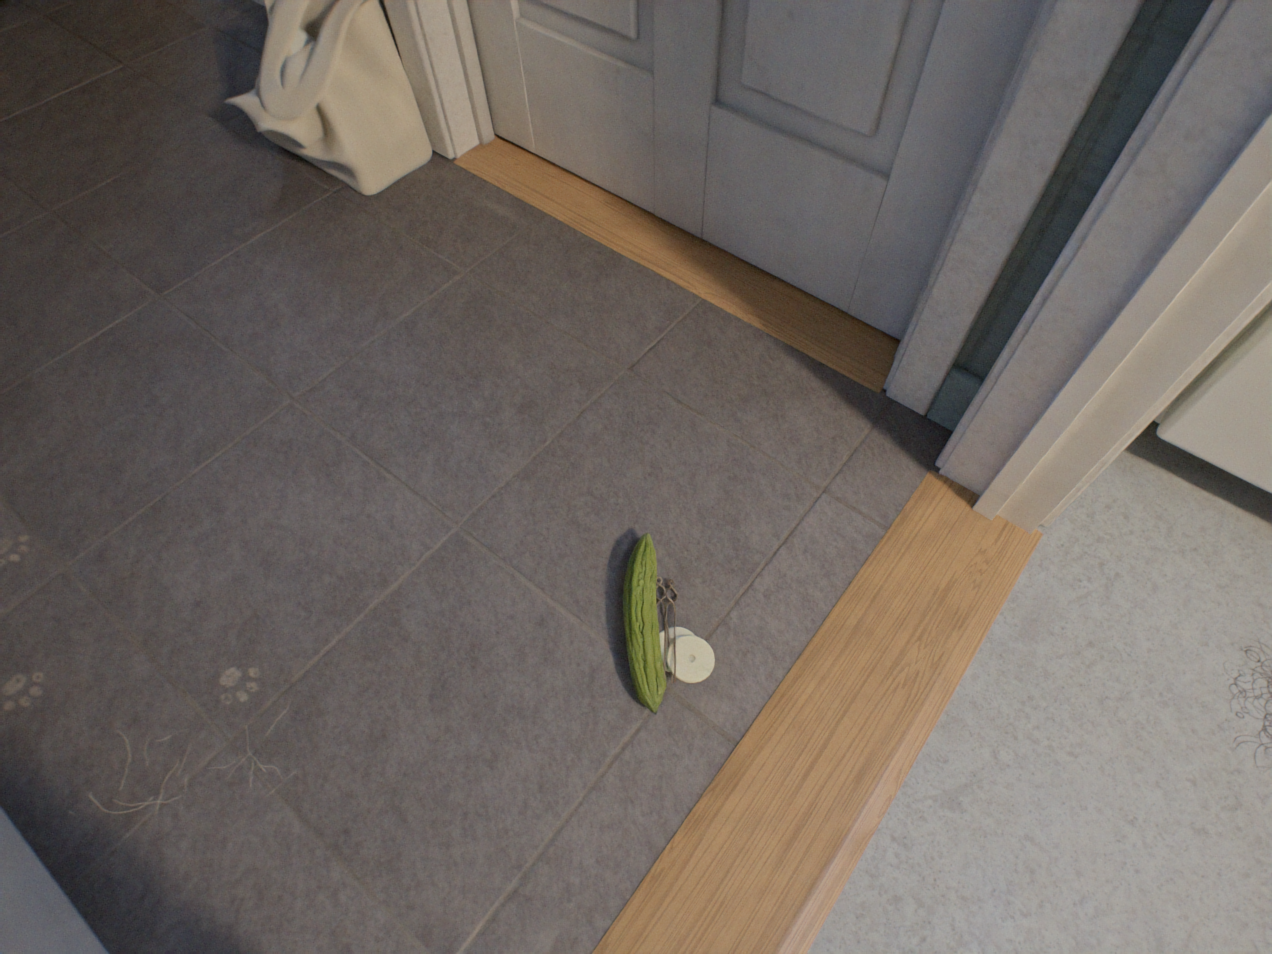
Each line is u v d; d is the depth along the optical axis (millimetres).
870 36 730
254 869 644
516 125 1172
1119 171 531
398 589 788
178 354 968
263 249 1081
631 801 675
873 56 741
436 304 1022
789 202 933
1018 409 729
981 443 792
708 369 960
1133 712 722
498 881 640
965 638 757
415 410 920
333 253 1077
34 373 951
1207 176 492
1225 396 741
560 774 688
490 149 1209
